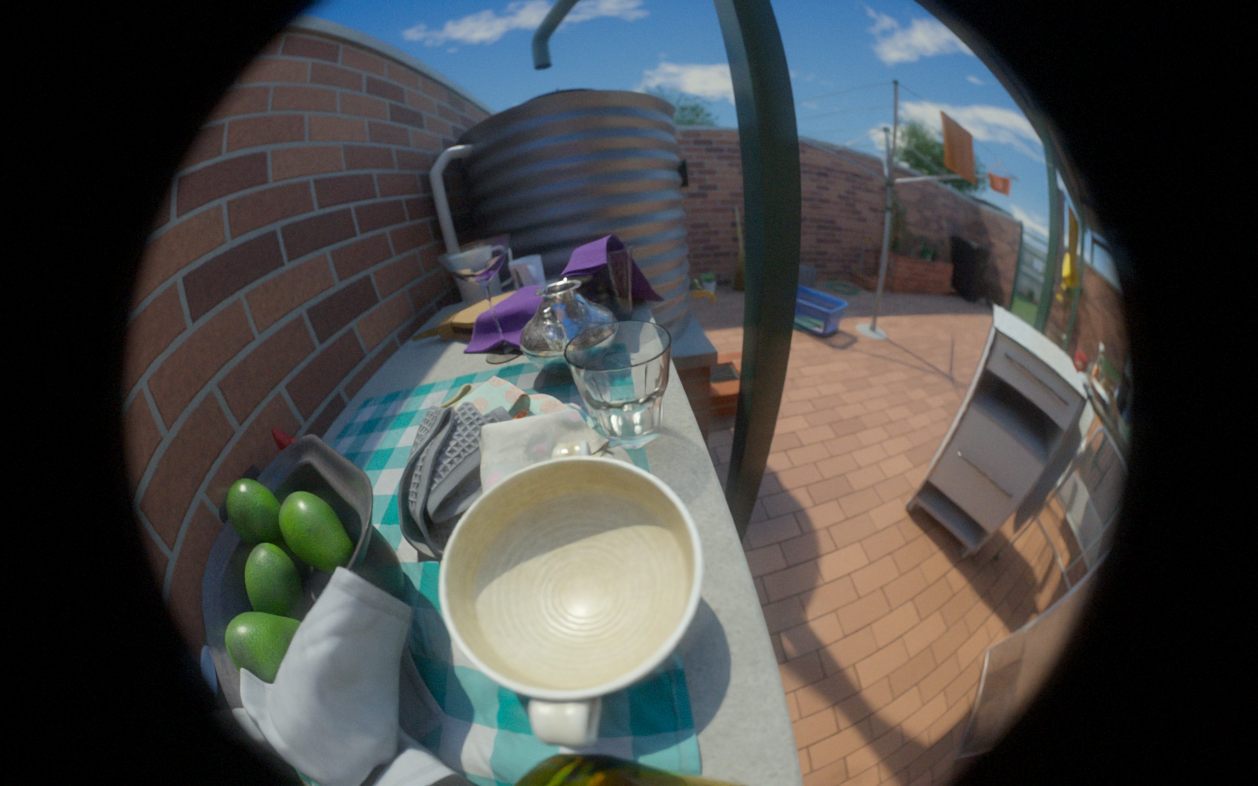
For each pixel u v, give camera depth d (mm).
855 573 823
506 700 114
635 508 180
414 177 634
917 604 621
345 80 210
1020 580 364
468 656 89
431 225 767
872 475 1137
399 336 632
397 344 623
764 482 1248
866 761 237
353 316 467
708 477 239
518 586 157
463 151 693
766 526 1079
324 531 159
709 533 200
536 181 741
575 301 343
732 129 2293
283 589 106
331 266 387
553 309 310
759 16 183
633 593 153
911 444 1205
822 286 3219
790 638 715
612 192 797
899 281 2899
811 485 1182
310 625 61
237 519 98
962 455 637
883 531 912
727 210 2859
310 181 268
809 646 672
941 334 2068
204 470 108
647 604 143
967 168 603
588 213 805
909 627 570
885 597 703
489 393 287
